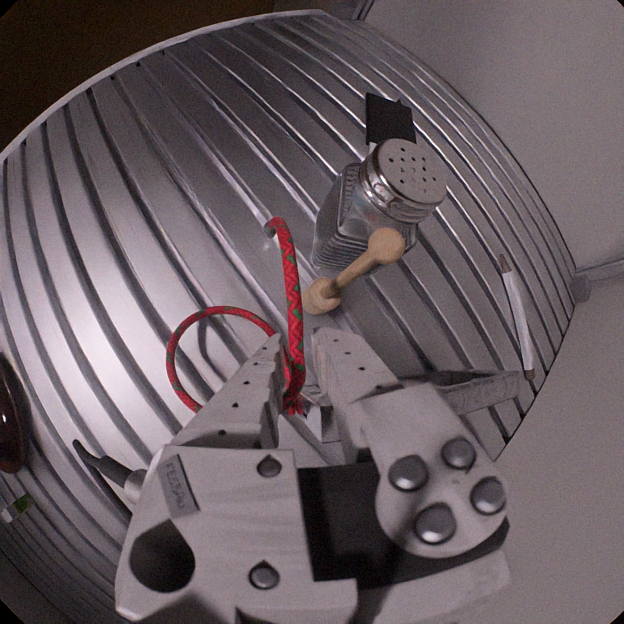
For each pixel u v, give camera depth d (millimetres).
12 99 265
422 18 217
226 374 169
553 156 236
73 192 153
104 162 162
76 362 141
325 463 175
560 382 218
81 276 155
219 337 171
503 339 229
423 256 217
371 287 211
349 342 94
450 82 284
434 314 222
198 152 184
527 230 272
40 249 149
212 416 62
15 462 94
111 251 160
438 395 52
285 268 96
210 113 191
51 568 76
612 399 136
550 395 217
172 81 186
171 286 167
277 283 185
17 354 128
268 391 72
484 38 183
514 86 211
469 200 244
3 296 123
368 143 222
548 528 102
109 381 147
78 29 265
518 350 239
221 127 191
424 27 230
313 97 218
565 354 241
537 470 159
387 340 198
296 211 195
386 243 83
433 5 185
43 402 127
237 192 199
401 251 85
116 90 170
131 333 156
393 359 197
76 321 145
